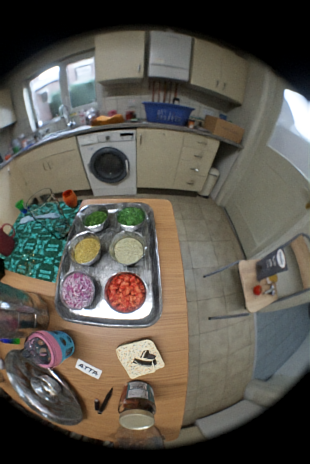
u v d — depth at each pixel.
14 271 0.264
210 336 0.723
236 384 0.354
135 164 1.183
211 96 0.705
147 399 0.086
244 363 0.488
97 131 0.850
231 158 1.053
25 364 0.110
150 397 0.094
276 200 0.661
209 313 0.836
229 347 0.633
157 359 0.159
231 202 1.366
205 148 0.952
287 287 0.453
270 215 0.758
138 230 0.362
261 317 0.728
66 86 0.572
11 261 0.281
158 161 1.135
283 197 0.573
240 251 1.158
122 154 1.045
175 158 1.093
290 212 0.519
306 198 0.327
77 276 0.247
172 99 0.855
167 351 0.194
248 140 0.716
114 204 0.392
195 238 1.239
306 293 0.253
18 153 0.753
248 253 1.071
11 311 0.110
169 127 0.804
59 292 0.217
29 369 0.104
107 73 0.428
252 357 0.500
